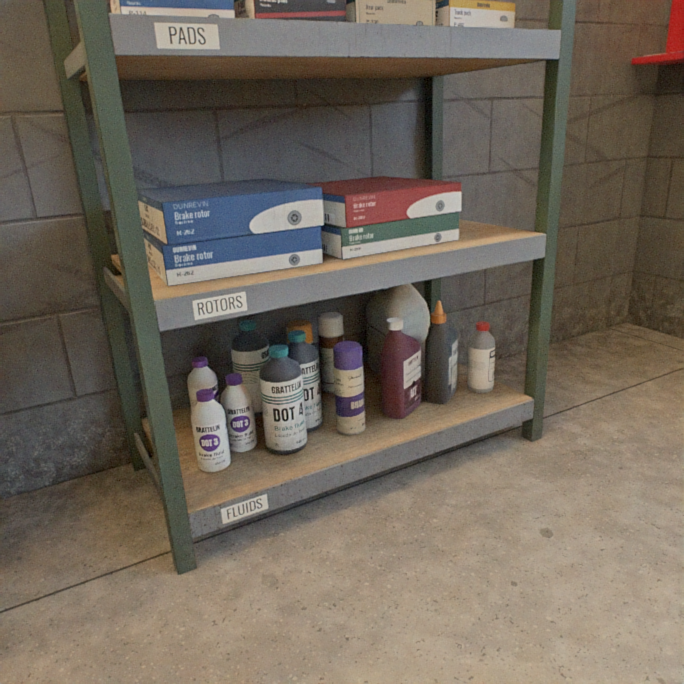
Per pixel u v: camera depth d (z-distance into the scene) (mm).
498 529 1177
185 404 1502
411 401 1379
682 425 1529
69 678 898
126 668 910
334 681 872
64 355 1328
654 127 2035
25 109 1164
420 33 1022
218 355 1507
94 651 943
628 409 1624
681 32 1889
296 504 1285
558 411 1631
